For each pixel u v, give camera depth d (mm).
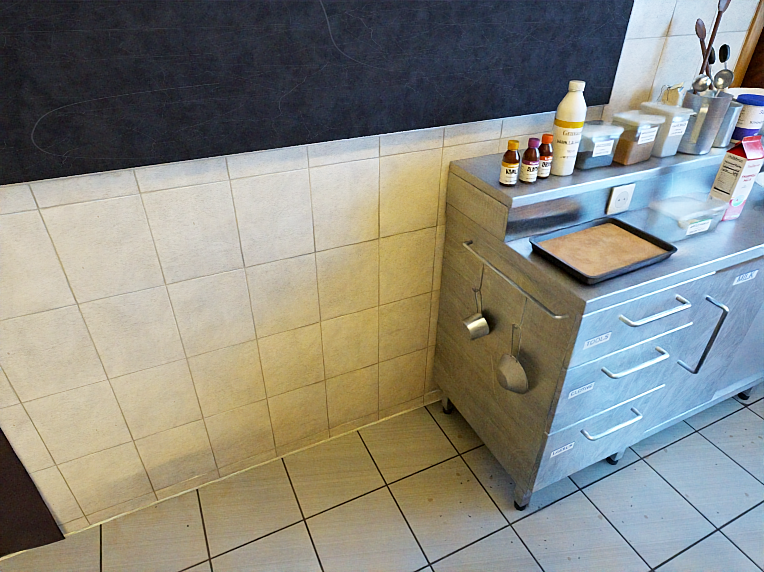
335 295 1552
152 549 1535
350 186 1380
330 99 1209
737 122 1603
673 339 1387
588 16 1408
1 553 1496
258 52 1088
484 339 1535
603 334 1207
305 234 1395
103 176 1100
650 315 1261
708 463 1812
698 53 1700
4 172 999
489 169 1415
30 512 1451
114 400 1401
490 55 1337
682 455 1841
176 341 1390
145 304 1295
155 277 1270
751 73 1840
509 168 1278
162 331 1356
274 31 1081
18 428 1317
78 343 1270
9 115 956
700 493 1710
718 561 1517
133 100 1032
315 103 1199
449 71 1308
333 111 1228
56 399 1323
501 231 1321
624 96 1653
